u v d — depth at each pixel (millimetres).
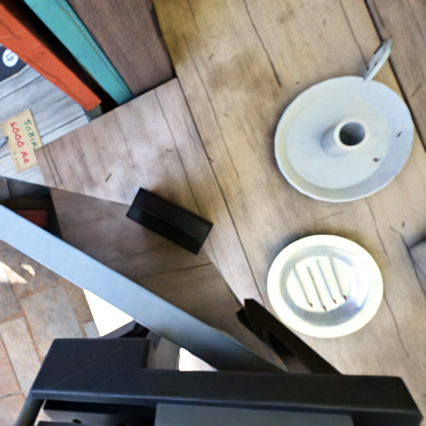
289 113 278
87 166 341
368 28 267
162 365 91
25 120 688
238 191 303
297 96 274
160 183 322
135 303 88
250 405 62
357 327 275
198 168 312
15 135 697
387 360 281
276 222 297
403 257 273
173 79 312
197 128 310
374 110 269
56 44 265
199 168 311
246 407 62
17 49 201
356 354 287
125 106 326
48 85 671
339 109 275
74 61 308
